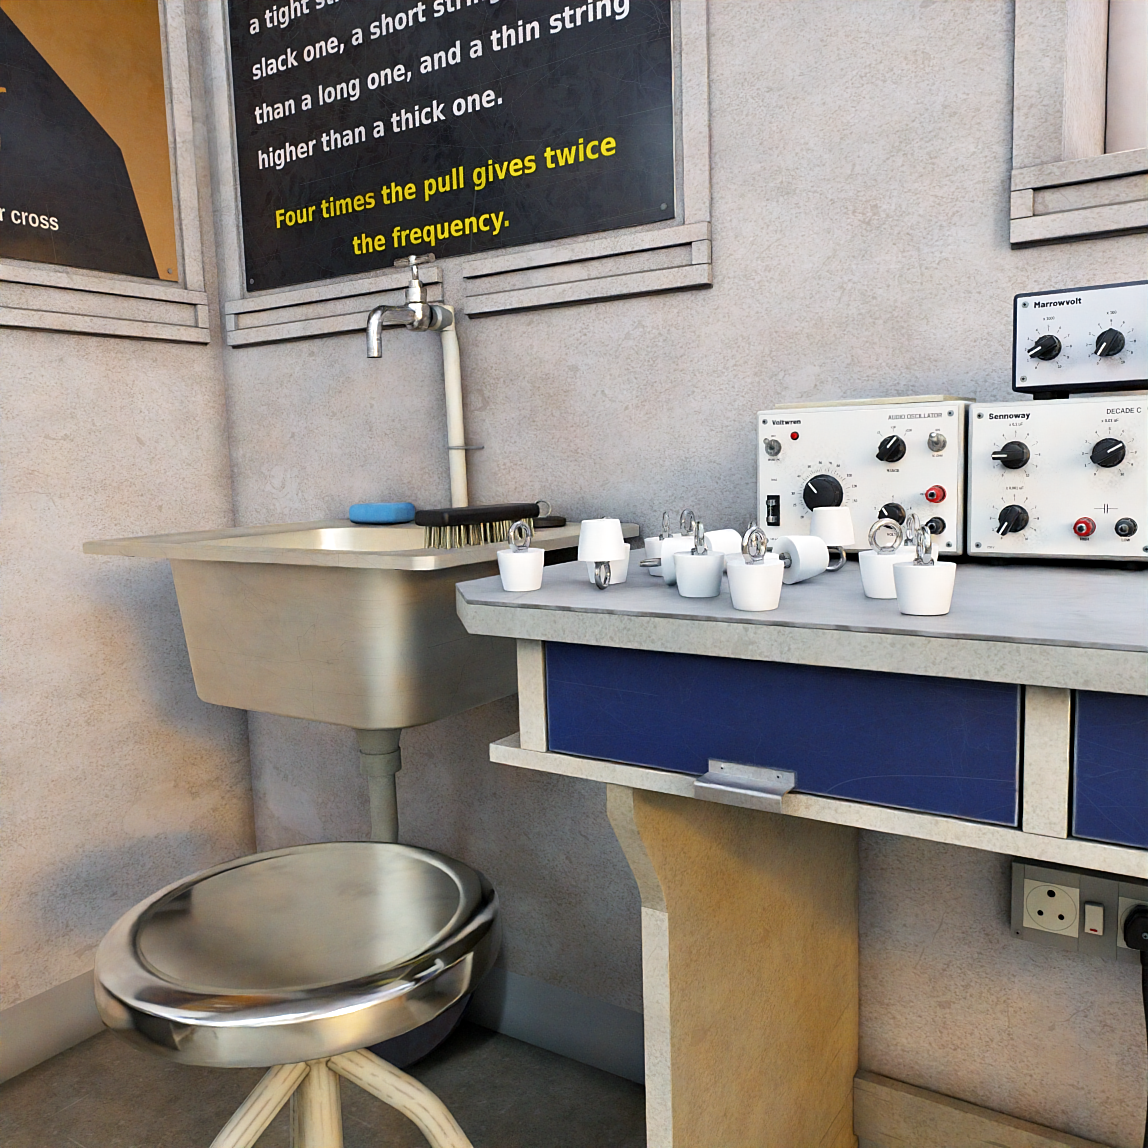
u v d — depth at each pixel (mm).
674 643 635
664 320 1195
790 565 748
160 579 1558
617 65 1187
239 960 685
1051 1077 1049
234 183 1571
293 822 1670
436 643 1066
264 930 728
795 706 615
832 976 1059
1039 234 956
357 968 669
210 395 1621
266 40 1497
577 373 1270
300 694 1100
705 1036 804
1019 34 951
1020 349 807
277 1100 733
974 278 1003
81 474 1446
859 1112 1132
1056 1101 1049
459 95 1316
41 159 1377
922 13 1002
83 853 1470
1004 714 549
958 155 999
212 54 1560
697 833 778
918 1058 1126
